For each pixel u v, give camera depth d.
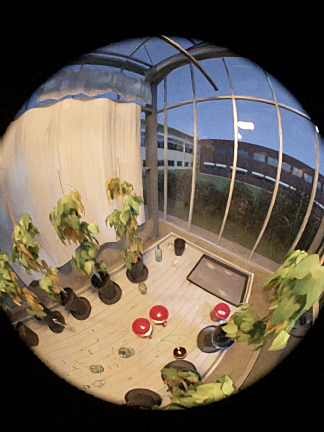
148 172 2.074
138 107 1.056
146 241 2.572
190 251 1.229
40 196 0.675
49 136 0.502
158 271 1.000
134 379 0.181
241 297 0.656
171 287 0.849
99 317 0.555
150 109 1.308
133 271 0.839
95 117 0.773
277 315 0.071
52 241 0.899
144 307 0.688
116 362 0.278
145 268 1.020
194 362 0.297
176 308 0.681
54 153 0.643
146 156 1.897
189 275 0.928
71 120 0.583
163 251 1.239
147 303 0.719
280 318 0.061
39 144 0.444
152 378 0.203
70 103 0.424
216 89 0.568
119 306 0.672
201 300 0.720
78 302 0.507
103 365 0.225
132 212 0.610
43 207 0.739
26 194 0.502
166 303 0.722
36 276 0.691
